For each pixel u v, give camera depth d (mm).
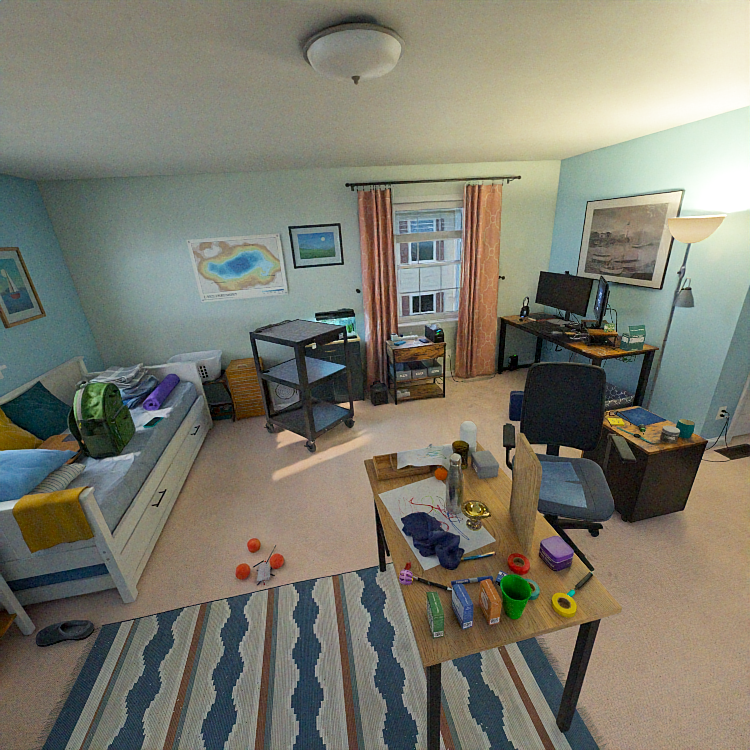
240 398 3811
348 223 3748
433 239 3988
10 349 2626
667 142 2802
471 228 3906
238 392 3781
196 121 1912
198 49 1201
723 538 2105
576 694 1247
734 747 1277
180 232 3477
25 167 2615
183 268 3596
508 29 1208
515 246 4196
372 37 1113
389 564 2089
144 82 1413
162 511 2461
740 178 2371
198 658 1674
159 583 2068
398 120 2144
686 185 2709
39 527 1677
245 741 1383
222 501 2694
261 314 3910
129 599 1957
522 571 1157
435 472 1625
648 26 1240
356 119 2072
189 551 2273
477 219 3869
